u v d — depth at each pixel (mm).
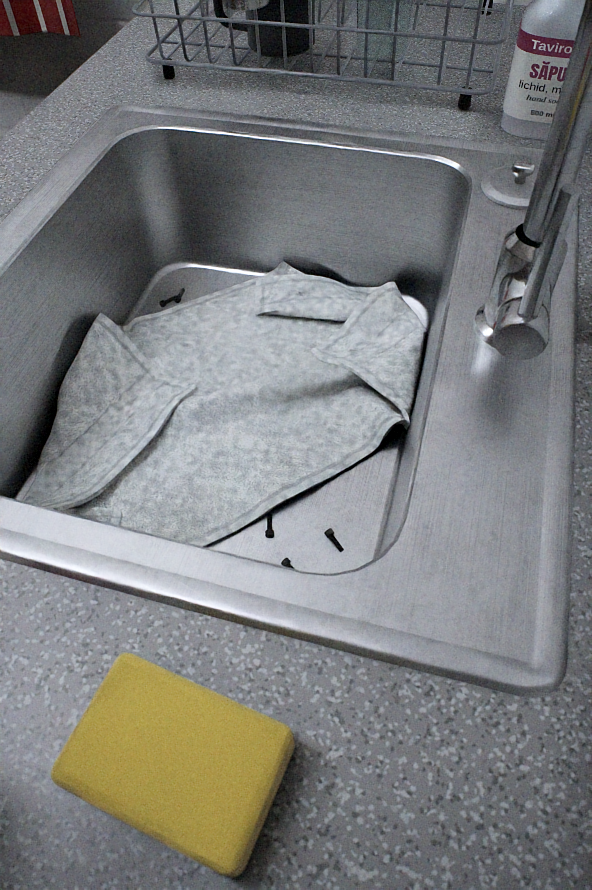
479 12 597
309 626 341
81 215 628
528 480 395
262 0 339
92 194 639
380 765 303
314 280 748
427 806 292
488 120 669
